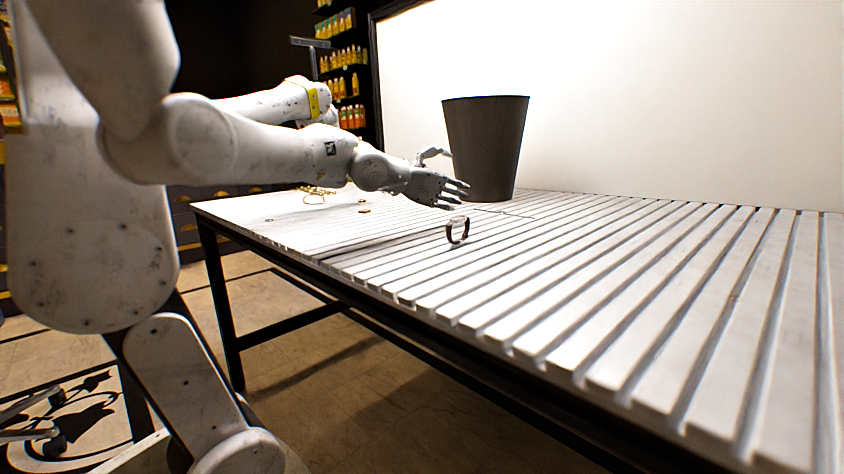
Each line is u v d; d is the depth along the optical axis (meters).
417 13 1.501
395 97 1.708
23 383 1.630
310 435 1.267
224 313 1.425
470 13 1.318
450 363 1.636
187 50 4.583
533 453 1.156
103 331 0.442
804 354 0.306
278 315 2.172
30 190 0.380
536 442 1.196
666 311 0.389
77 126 0.398
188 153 0.338
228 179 0.388
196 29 4.612
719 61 0.855
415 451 1.183
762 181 0.845
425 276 0.518
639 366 0.309
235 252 3.490
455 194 0.816
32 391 1.572
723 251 0.576
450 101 1.003
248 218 0.995
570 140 1.150
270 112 0.821
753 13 0.798
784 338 0.330
